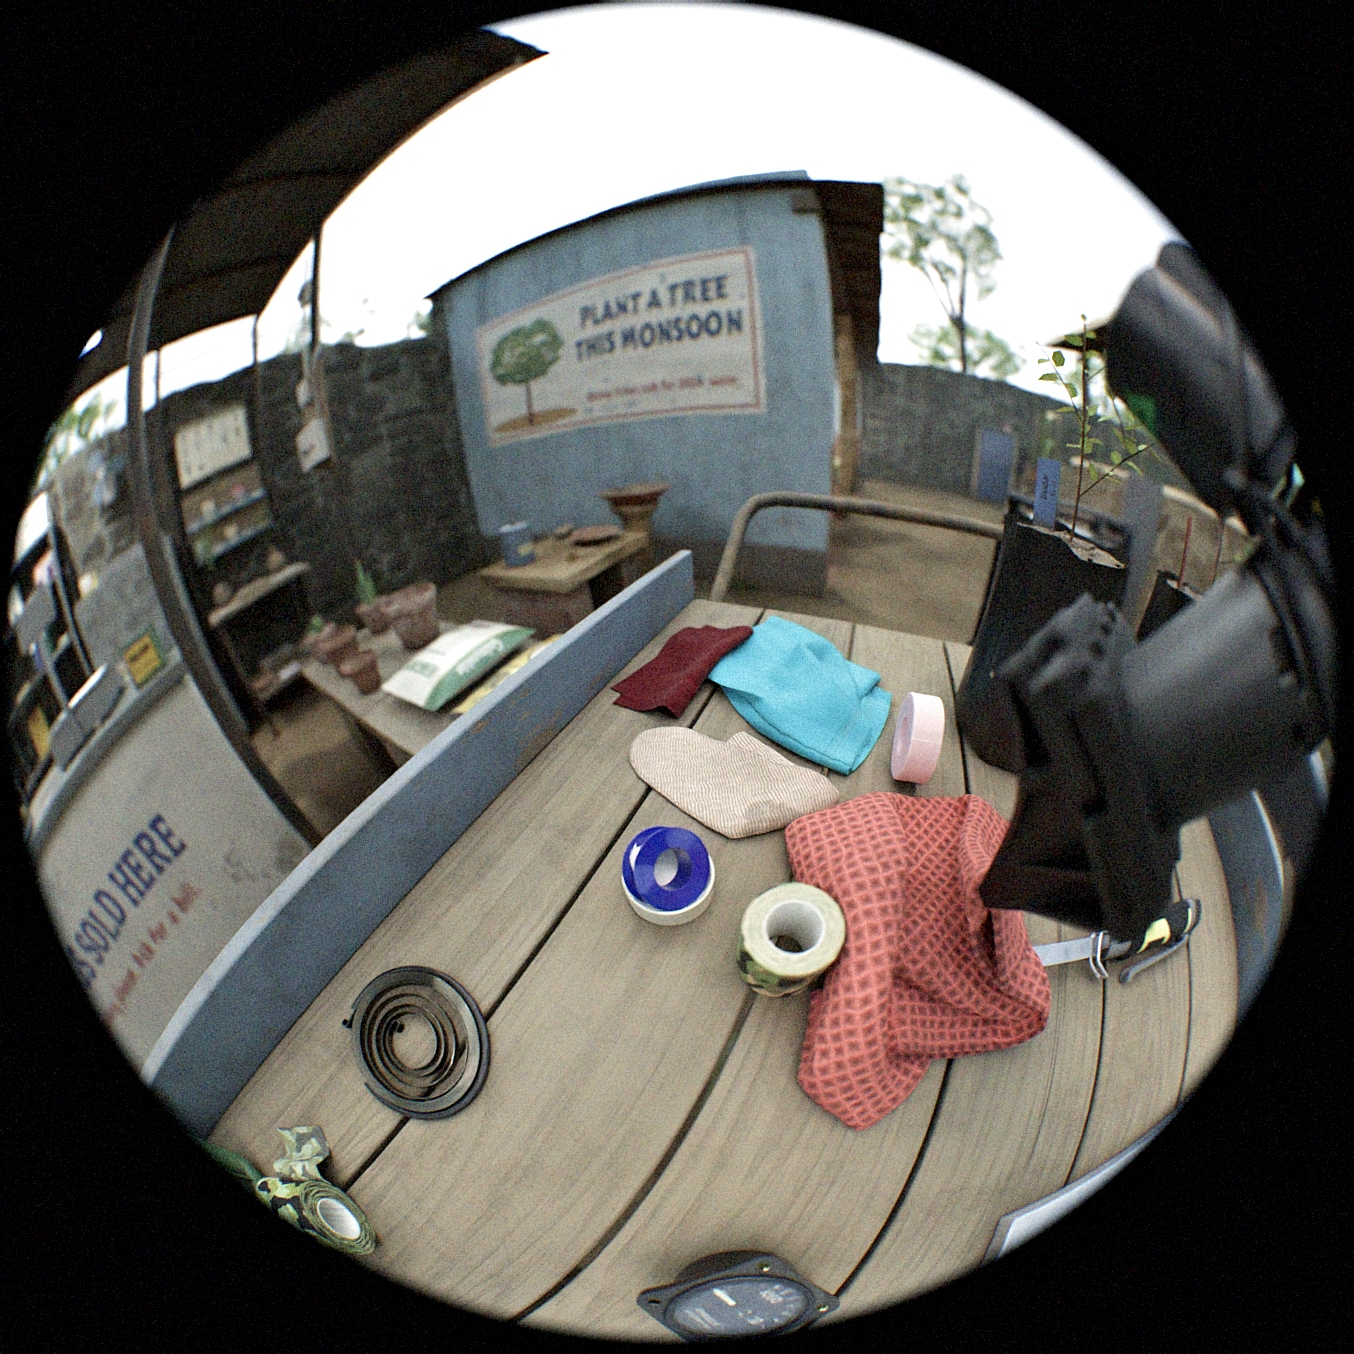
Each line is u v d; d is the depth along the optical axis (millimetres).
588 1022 165
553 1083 132
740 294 1582
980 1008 123
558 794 311
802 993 172
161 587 347
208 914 462
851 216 1209
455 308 2184
